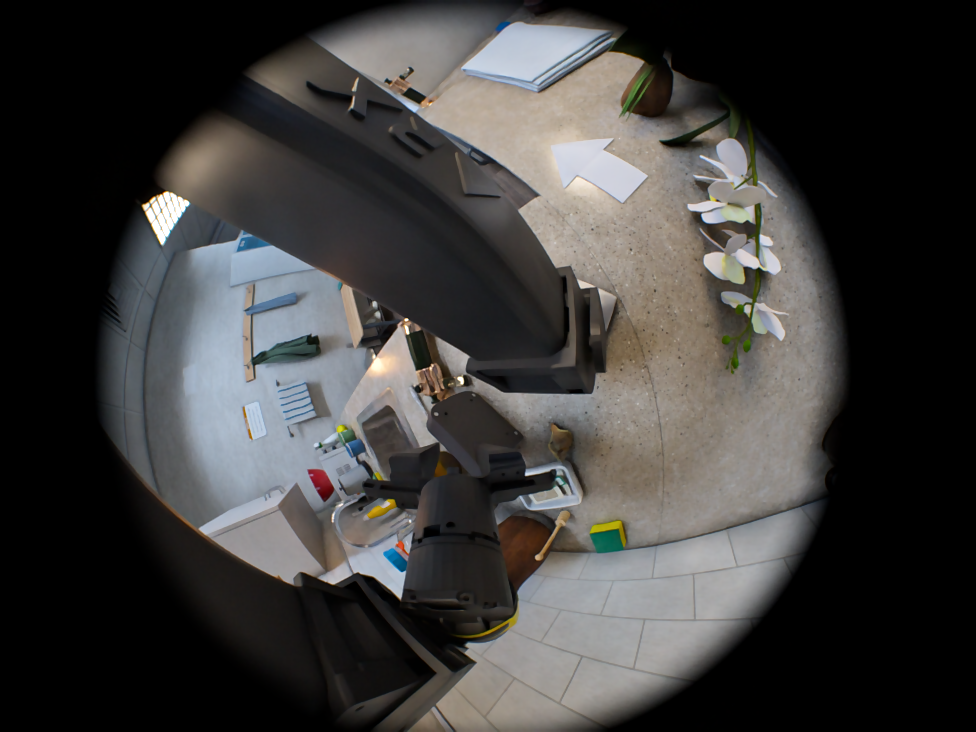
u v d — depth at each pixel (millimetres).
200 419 458
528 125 126
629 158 81
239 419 806
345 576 341
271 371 1178
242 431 801
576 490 241
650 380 172
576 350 81
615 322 187
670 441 157
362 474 944
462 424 280
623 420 203
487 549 79
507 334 77
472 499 119
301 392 1318
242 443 767
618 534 194
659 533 156
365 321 2075
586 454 245
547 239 206
